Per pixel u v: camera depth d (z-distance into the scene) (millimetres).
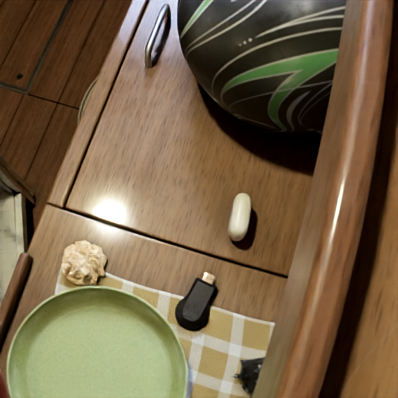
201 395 544
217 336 571
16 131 1526
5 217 1269
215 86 562
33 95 1572
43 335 575
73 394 546
